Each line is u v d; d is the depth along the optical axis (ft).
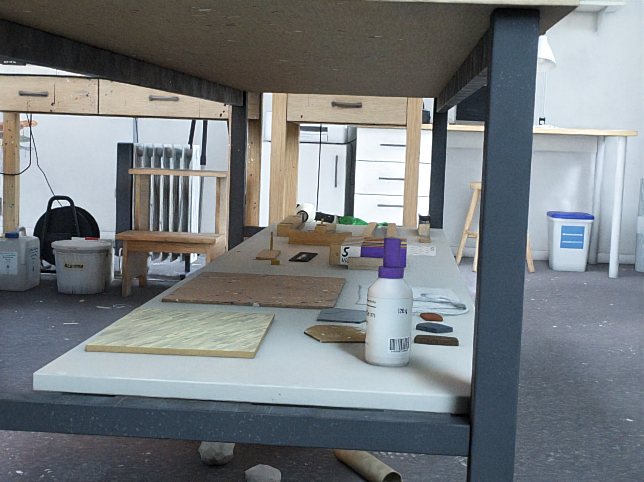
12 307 12.445
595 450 7.458
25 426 3.203
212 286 5.186
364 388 3.254
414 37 3.895
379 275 3.597
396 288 3.555
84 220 15.331
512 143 2.988
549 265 18.507
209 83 7.720
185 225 15.406
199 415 3.157
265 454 7.077
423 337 4.010
